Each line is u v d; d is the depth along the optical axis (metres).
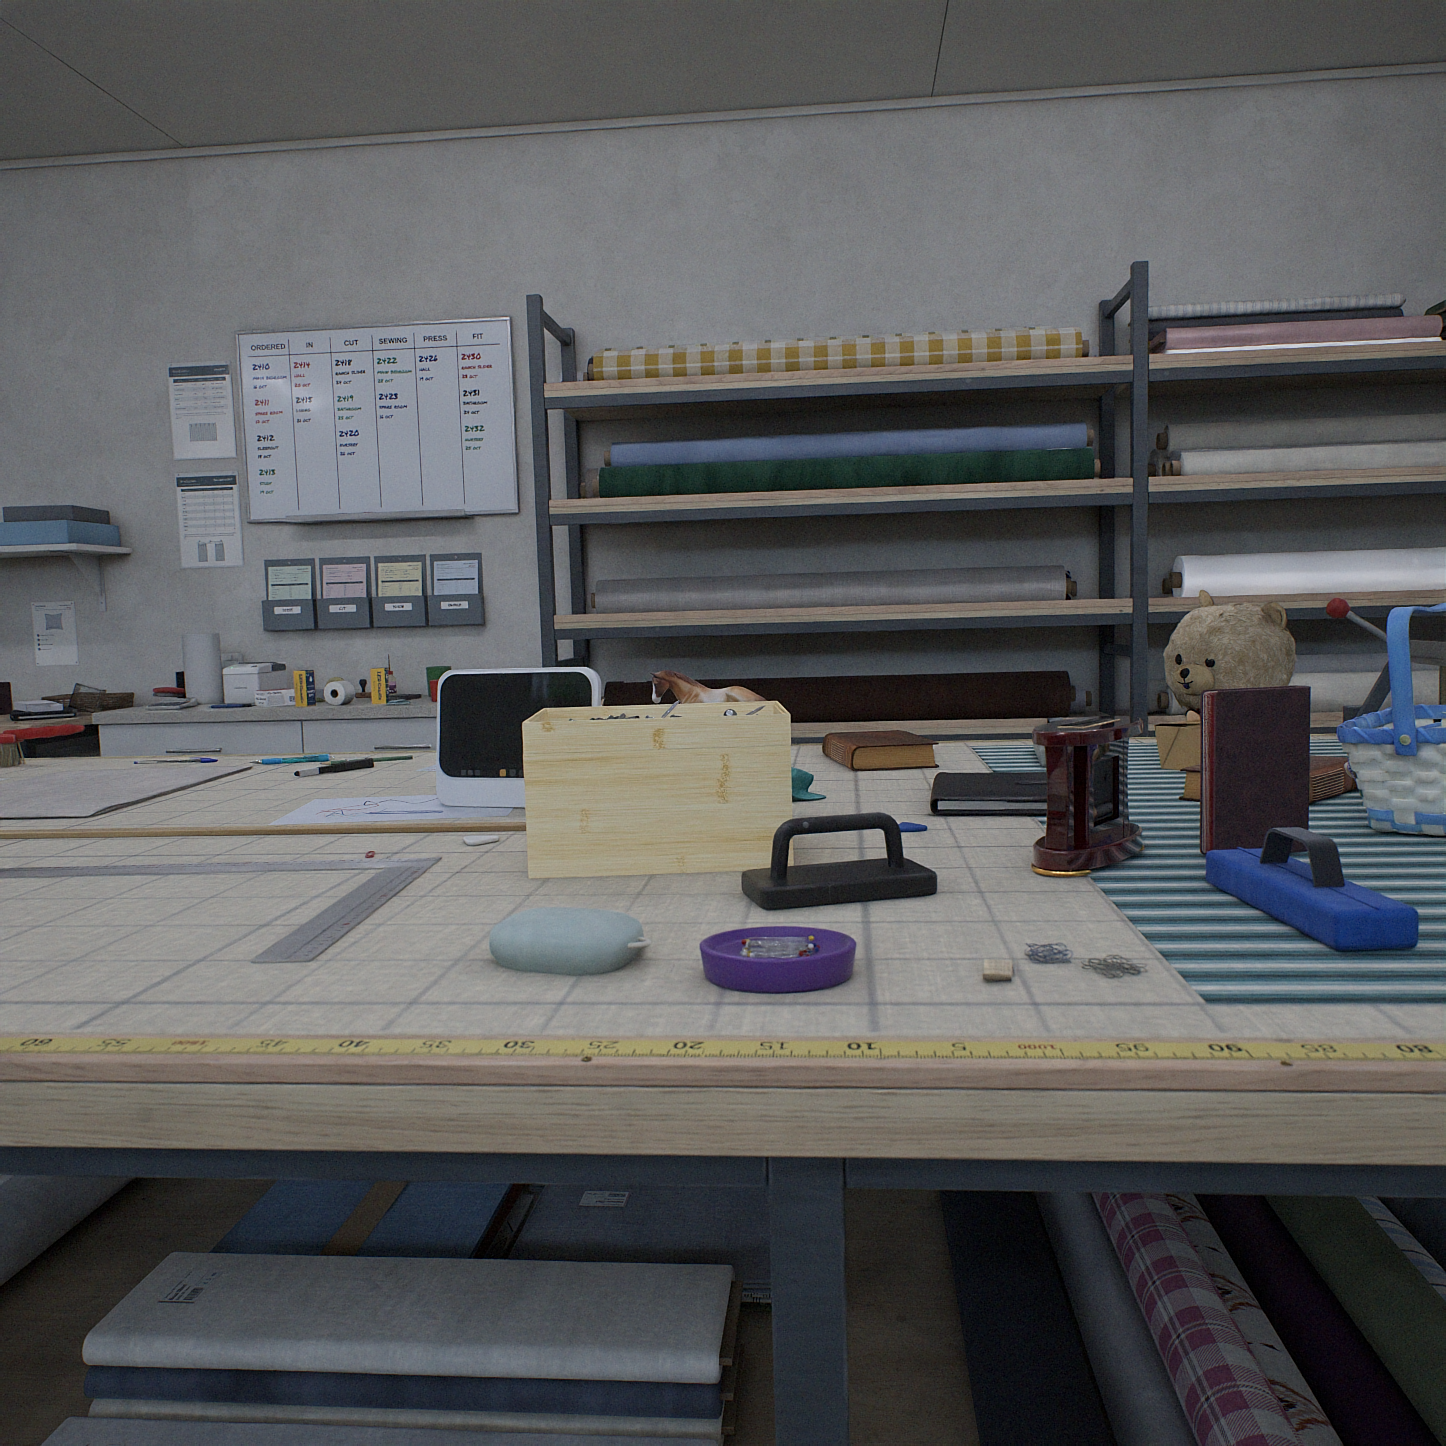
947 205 3.747
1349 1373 1.276
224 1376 1.354
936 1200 1.861
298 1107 0.696
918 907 1.003
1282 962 0.821
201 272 3.981
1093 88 3.661
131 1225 1.856
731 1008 0.762
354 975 0.857
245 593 4.070
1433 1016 0.711
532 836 1.153
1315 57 3.516
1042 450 3.398
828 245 3.791
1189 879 1.071
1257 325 3.302
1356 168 3.629
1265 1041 0.680
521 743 1.575
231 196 3.949
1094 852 1.101
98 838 1.449
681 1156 0.730
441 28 3.191
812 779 1.639
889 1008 0.753
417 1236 1.692
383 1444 1.274
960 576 3.580
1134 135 3.678
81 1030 0.757
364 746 3.584
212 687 3.890
